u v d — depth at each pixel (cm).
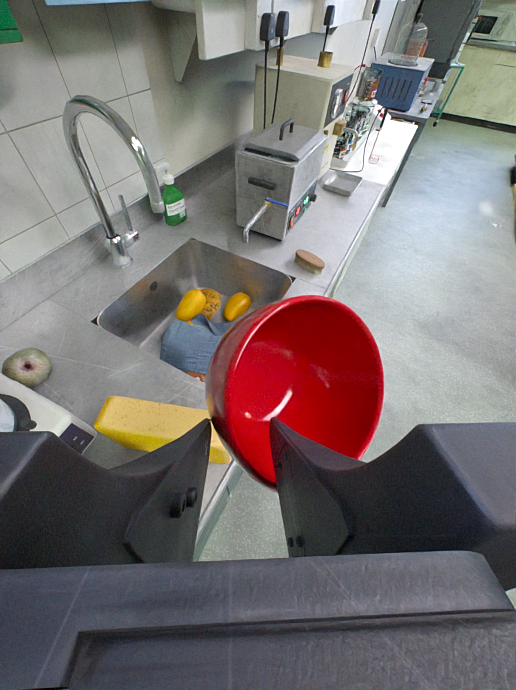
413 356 169.8
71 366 54.2
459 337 180.7
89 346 57.2
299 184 72.3
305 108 82.1
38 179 53.3
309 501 6.9
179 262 81.2
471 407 151.2
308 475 6.9
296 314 16.3
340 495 5.1
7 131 46.4
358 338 15.4
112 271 71.0
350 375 17.1
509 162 364.8
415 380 159.7
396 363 166.1
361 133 130.9
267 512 117.5
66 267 65.3
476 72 408.2
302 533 7.8
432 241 245.6
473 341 179.2
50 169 54.4
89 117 56.7
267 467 14.4
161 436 33.9
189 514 8.9
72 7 47.1
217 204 93.2
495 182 325.6
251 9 61.5
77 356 55.6
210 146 95.3
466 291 208.0
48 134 51.7
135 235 71.1
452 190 307.6
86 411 49.0
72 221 62.6
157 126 71.9
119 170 67.6
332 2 96.2
